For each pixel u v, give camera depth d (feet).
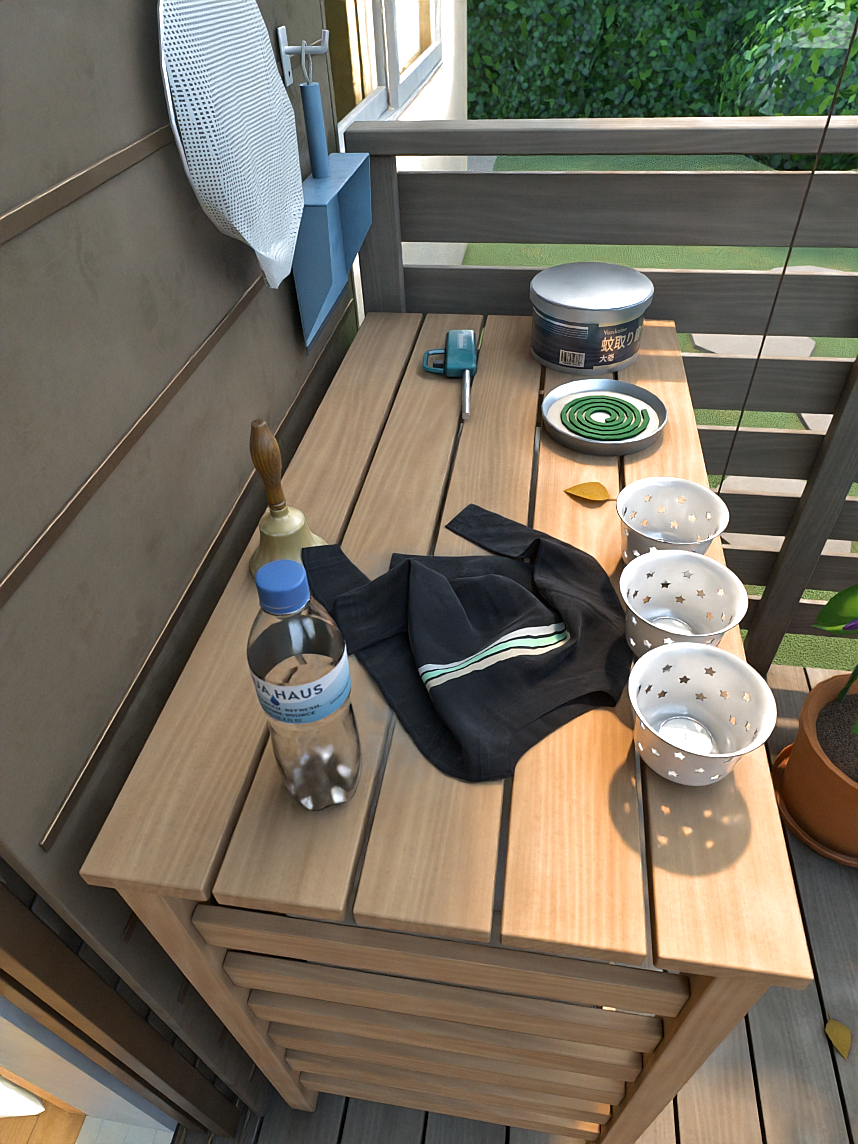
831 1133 3.339
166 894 1.633
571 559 2.250
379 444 2.873
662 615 2.106
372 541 2.437
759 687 1.672
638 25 16.124
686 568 2.014
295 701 1.413
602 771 1.766
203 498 2.322
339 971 2.140
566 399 3.009
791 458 4.155
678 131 3.024
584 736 1.841
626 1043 2.072
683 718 1.812
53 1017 2.160
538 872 1.589
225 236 2.332
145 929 2.165
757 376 3.851
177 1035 2.717
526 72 16.908
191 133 2.069
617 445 2.699
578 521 2.472
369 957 1.903
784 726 4.961
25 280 1.464
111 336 1.766
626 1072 2.277
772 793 1.705
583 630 2.043
